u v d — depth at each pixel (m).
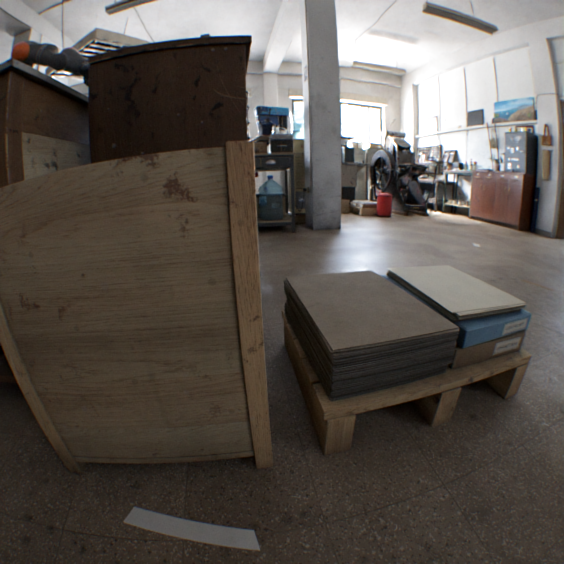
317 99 2.733
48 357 0.379
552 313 1.092
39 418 0.408
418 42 4.323
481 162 4.746
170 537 0.380
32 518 0.334
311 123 2.826
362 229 3.297
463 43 3.883
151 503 0.440
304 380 0.707
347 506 0.445
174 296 0.386
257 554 0.364
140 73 0.663
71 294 0.355
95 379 0.408
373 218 4.330
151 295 0.380
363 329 0.563
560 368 0.714
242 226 0.365
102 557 0.313
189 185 0.340
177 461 0.497
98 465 0.504
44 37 2.351
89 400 0.420
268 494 0.478
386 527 0.394
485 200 4.363
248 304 0.404
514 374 0.614
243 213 0.359
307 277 0.874
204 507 0.446
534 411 0.578
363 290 0.762
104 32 2.044
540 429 0.517
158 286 0.377
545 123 2.908
